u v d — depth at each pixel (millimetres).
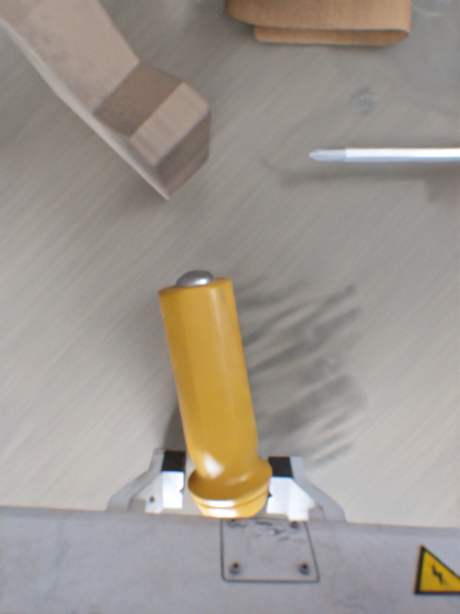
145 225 198
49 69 141
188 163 170
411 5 199
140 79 148
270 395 208
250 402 178
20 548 134
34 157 193
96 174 195
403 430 213
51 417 202
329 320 207
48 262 197
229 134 198
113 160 195
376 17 185
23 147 193
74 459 204
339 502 214
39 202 195
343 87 200
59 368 200
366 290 207
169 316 167
